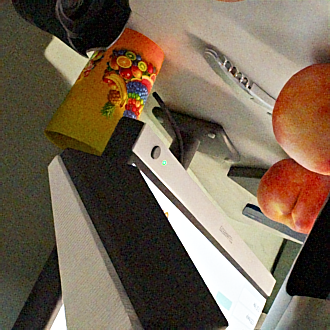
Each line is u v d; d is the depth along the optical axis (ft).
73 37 1.774
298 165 2.435
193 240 2.300
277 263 5.279
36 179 2.396
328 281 1.207
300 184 2.380
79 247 0.279
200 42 1.990
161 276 0.271
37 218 2.466
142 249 0.278
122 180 0.315
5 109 2.157
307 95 1.642
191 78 2.280
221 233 2.501
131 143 1.795
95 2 1.815
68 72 2.376
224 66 2.042
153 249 0.284
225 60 1.984
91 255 0.272
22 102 2.216
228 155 2.764
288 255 5.140
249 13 1.707
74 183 0.296
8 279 2.424
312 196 2.358
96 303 0.263
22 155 2.293
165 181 1.995
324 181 2.384
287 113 1.670
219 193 3.601
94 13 1.822
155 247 0.286
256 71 2.003
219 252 2.542
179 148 2.636
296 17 1.625
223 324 0.274
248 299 3.015
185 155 2.709
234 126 2.529
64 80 2.370
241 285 2.875
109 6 1.832
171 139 3.061
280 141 1.740
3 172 2.235
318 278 1.190
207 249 2.431
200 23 1.877
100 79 2.064
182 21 1.915
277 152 2.584
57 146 2.445
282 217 2.483
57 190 0.301
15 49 2.117
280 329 0.953
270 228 3.829
